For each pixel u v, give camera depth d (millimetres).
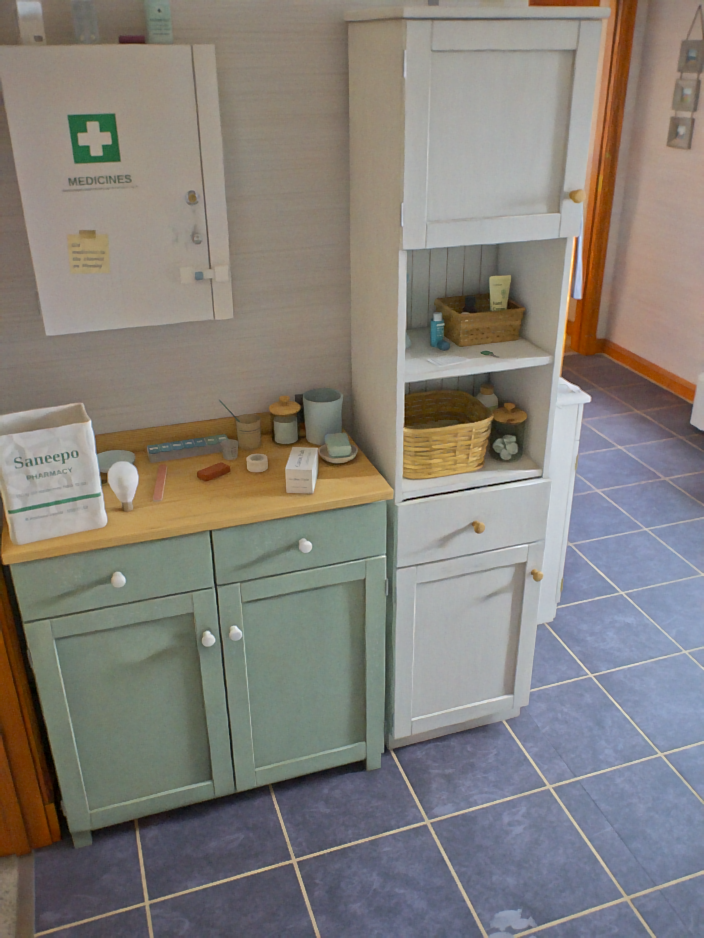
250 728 2040
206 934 1854
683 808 2150
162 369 1992
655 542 3284
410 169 1623
